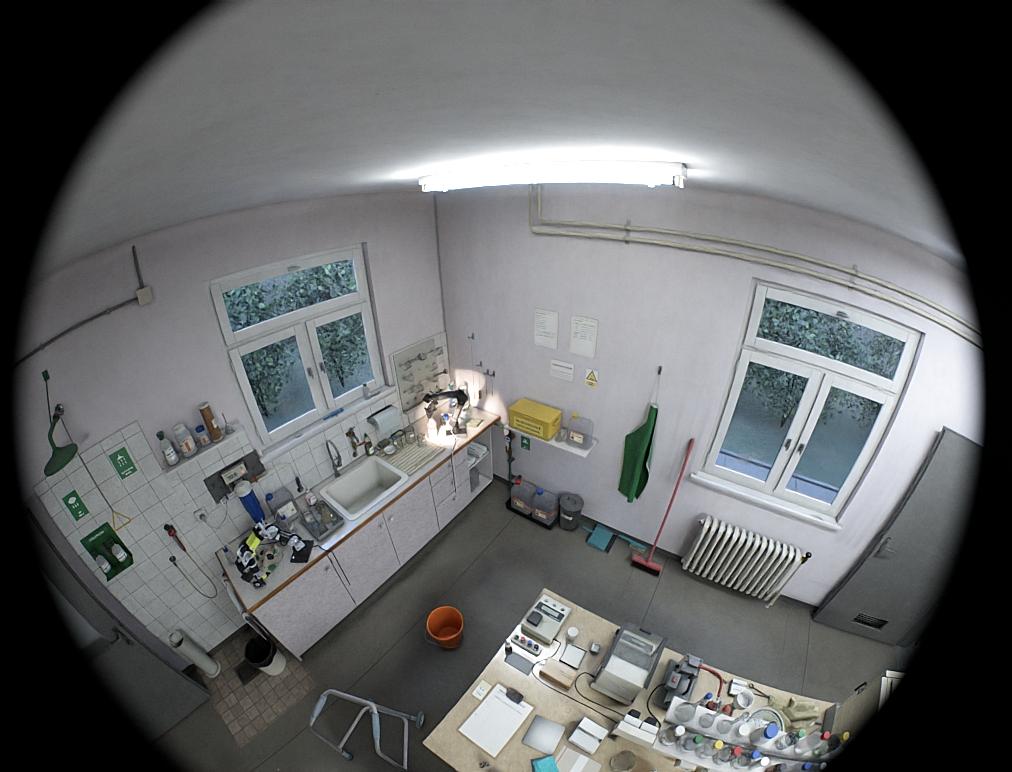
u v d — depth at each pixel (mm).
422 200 2672
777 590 2287
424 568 2891
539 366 2891
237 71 207
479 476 3788
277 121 403
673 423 2378
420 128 620
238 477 1983
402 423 3237
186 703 1414
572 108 499
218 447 1863
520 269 2603
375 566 2514
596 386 2642
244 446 2020
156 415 1492
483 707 1321
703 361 2073
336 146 671
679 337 2110
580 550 3022
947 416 1062
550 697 1356
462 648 2269
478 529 3276
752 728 775
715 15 148
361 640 2279
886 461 1456
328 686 1928
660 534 2843
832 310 1480
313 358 2382
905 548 1348
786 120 329
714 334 1962
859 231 1170
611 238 2046
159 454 1539
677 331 2102
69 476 1030
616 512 3048
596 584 2706
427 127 618
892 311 1198
